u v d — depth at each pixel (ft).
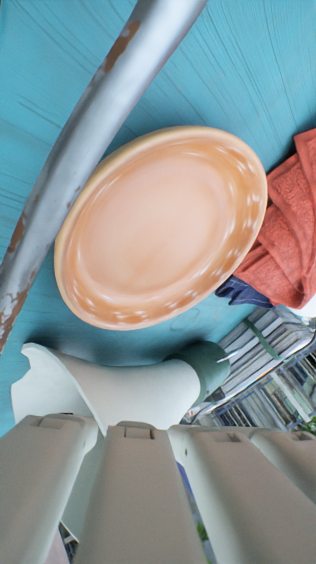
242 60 0.318
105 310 0.587
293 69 0.362
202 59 0.296
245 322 1.440
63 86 0.254
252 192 0.492
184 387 0.880
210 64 0.307
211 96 0.351
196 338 1.280
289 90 0.396
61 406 0.825
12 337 0.567
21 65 0.216
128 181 0.386
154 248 0.534
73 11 0.202
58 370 0.747
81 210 0.319
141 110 0.325
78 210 0.315
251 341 1.390
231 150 0.369
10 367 0.656
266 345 1.321
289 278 0.741
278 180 0.546
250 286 0.880
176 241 0.552
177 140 0.303
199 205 0.502
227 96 0.362
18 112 0.252
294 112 0.445
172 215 0.485
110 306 0.604
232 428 0.250
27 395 0.767
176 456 0.209
